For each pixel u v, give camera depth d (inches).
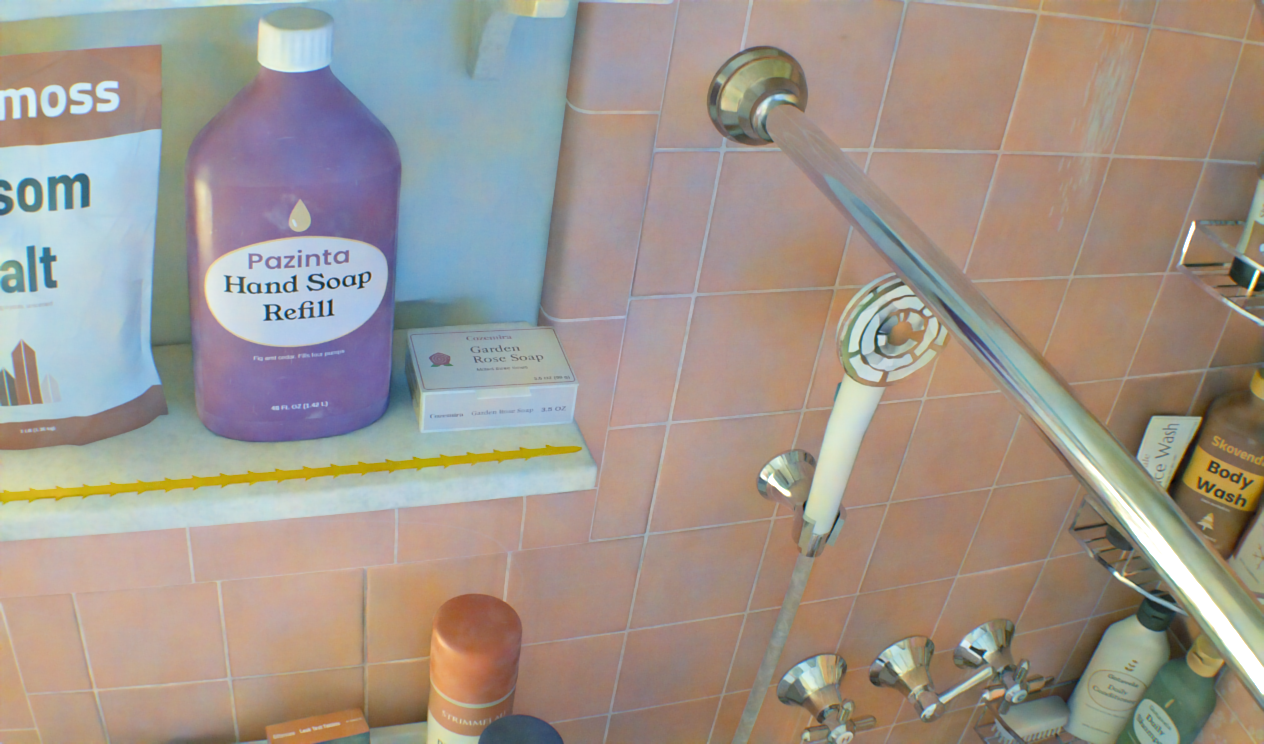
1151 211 38.23
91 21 25.44
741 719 42.77
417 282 32.25
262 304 25.93
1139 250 39.08
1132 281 39.81
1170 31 34.20
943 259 24.12
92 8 19.46
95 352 25.65
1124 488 18.97
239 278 25.48
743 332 35.65
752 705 42.09
